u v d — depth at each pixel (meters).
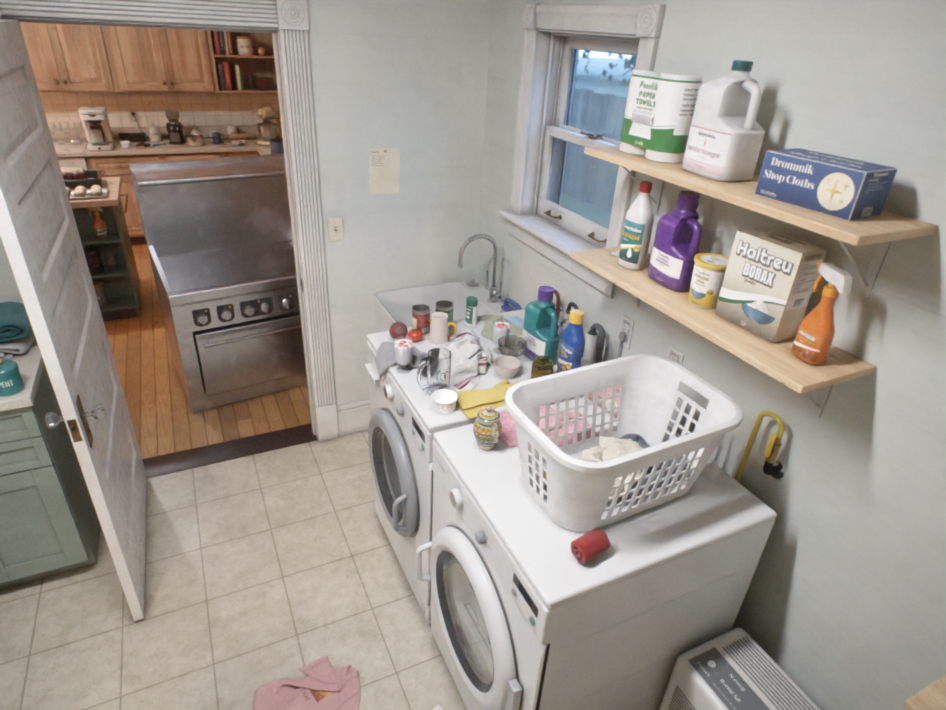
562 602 1.355
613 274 1.857
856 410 1.483
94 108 5.340
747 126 1.456
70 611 2.355
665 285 1.776
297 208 2.728
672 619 1.645
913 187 1.282
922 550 1.397
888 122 1.305
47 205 1.995
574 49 2.479
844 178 1.230
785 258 1.414
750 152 1.486
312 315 3.002
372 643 2.301
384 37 2.573
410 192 2.948
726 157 1.478
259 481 3.057
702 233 1.828
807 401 1.602
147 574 2.525
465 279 3.321
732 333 1.531
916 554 1.411
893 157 1.308
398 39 2.601
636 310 2.166
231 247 3.852
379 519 2.869
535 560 1.440
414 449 2.094
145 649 2.232
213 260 3.647
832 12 1.371
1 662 2.161
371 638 2.319
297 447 3.311
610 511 1.512
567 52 2.472
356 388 3.342
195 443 3.296
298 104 2.534
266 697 2.087
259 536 2.739
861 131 1.359
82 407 1.941
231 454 3.222
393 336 2.356
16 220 1.603
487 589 1.606
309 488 3.031
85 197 4.050
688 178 1.529
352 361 3.250
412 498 2.145
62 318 1.923
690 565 1.543
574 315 2.050
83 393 2.004
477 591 1.622
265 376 3.663
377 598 2.480
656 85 1.645
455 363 2.182
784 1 1.469
